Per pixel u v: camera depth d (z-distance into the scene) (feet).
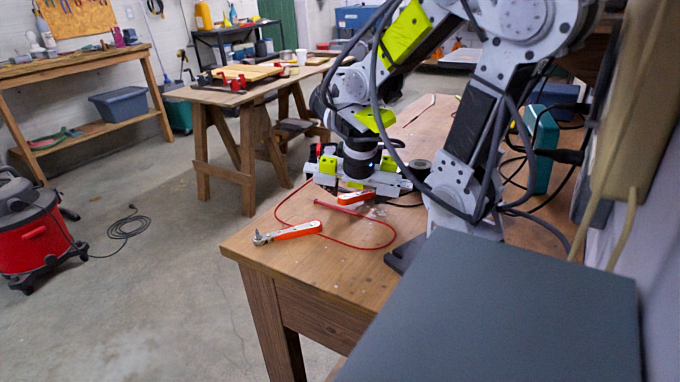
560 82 6.055
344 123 1.852
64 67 8.596
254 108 6.967
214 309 5.559
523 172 2.714
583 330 0.715
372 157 2.017
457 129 1.367
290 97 15.225
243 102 6.560
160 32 11.685
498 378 0.643
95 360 4.898
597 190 0.950
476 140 1.327
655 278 0.770
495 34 1.147
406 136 3.435
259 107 7.071
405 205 2.408
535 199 2.396
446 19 1.303
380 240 2.127
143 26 11.197
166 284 6.088
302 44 18.233
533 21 1.023
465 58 4.970
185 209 8.100
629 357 0.660
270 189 8.644
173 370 4.708
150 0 11.191
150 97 11.903
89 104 10.432
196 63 13.036
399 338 0.727
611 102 0.956
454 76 16.588
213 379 4.569
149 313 5.563
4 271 5.949
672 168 0.852
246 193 7.527
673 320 0.624
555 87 3.551
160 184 9.203
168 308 5.628
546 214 2.247
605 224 1.546
